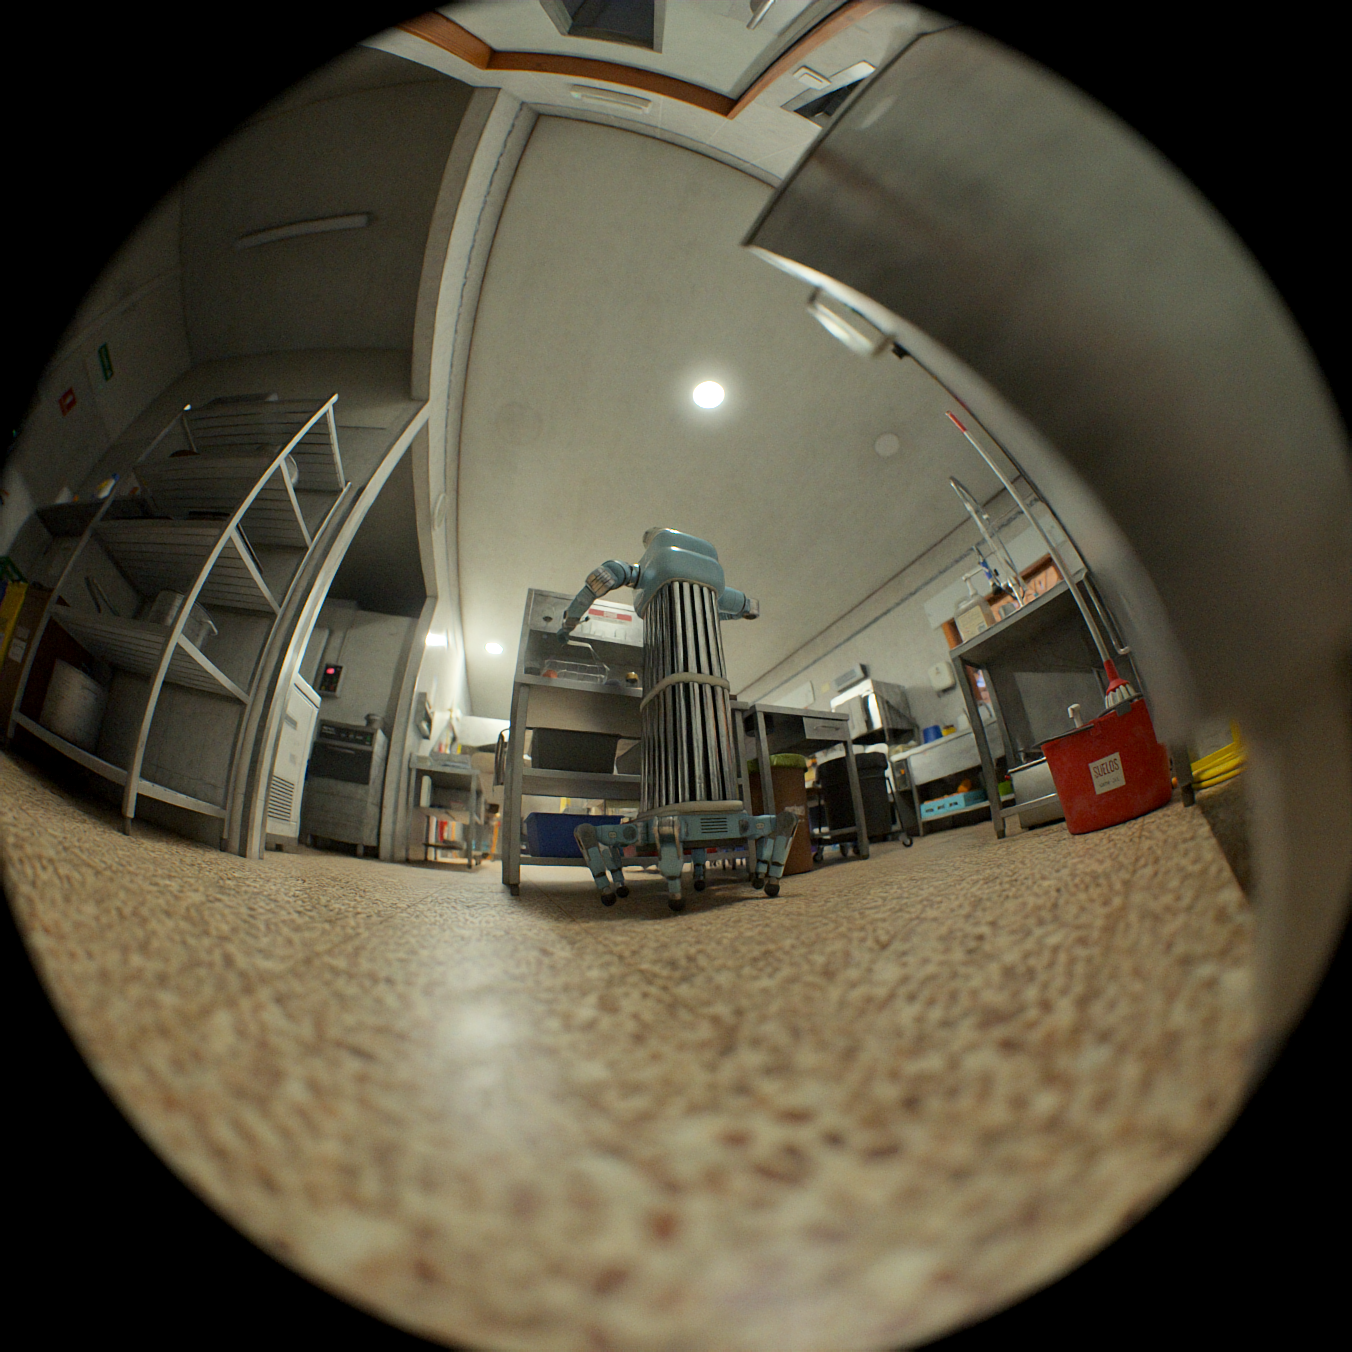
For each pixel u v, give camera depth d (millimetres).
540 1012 265
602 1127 112
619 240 1455
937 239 99
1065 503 146
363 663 3018
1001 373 95
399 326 1630
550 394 2473
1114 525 66
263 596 878
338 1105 65
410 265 1245
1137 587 61
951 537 3933
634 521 3825
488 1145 81
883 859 1696
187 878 253
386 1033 159
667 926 726
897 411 2626
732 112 354
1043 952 200
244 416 719
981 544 3549
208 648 782
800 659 6426
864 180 130
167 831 462
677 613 1389
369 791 2246
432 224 774
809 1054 178
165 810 506
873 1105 107
